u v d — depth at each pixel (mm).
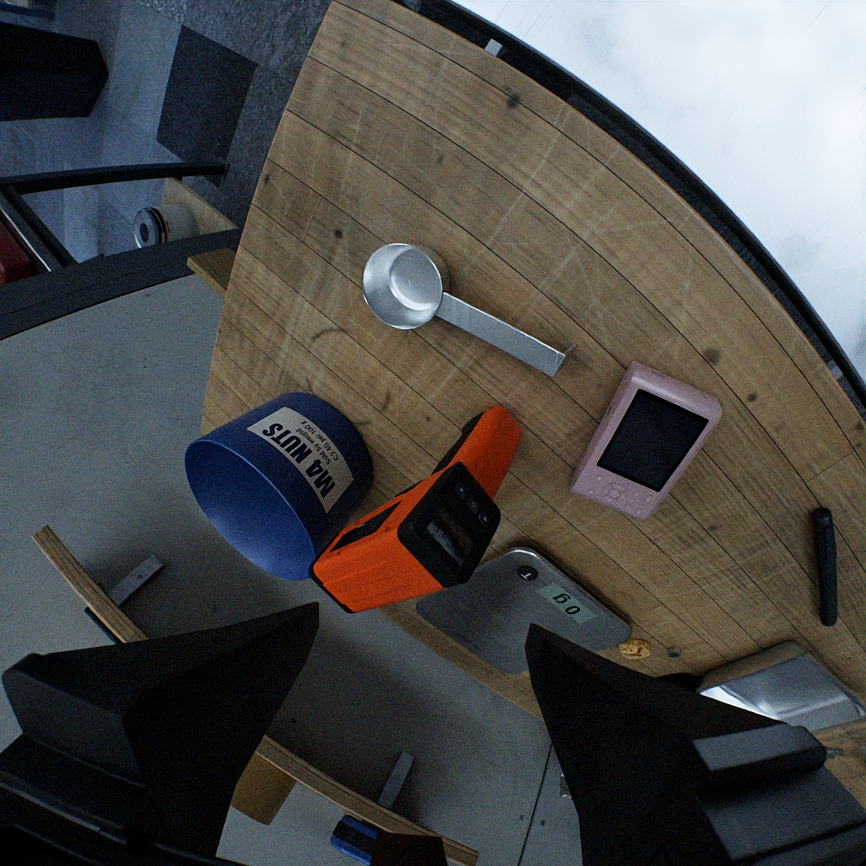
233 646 70
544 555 335
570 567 331
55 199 1764
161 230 1016
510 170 198
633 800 53
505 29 151
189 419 538
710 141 145
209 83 1067
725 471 232
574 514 301
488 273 235
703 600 291
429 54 176
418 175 218
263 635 81
